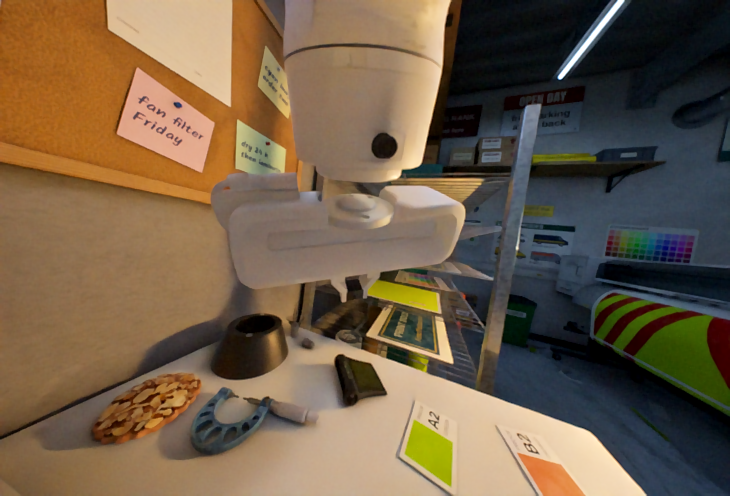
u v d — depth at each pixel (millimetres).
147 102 262
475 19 2008
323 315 823
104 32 224
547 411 1419
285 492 186
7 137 182
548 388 1679
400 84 79
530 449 256
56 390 233
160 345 324
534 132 441
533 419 307
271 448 221
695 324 1180
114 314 270
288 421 255
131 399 244
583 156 2223
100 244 250
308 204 126
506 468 231
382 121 85
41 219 209
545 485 217
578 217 2490
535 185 2655
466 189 671
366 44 70
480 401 331
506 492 208
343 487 195
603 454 264
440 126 1733
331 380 336
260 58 410
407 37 71
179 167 306
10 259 197
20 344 208
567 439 280
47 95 197
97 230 246
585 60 2280
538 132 2631
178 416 243
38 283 213
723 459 1211
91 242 243
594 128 2435
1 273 193
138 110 255
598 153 2203
